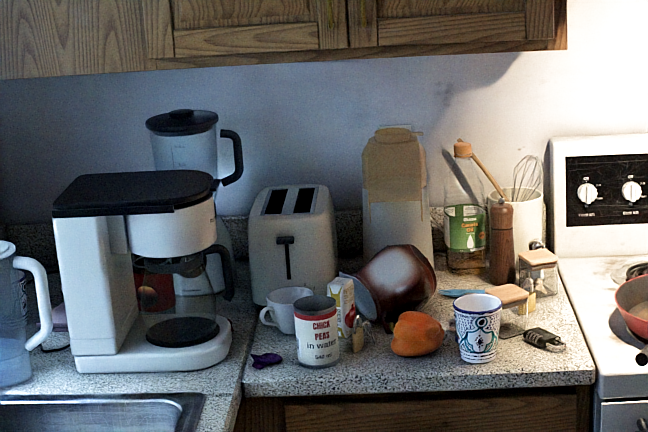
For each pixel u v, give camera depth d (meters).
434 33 2.002
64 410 1.851
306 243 2.125
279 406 1.960
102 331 1.921
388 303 2.054
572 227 2.354
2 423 1.866
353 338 1.967
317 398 1.952
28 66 2.080
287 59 2.051
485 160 2.405
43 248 2.500
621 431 1.870
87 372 1.949
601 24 2.301
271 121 2.403
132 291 2.067
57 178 2.468
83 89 2.402
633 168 2.319
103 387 1.897
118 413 1.847
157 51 2.038
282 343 2.033
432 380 1.880
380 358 1.946
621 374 1.844
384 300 2.050
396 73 2.357
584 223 2.350
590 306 2.115
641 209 2.337
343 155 2.418
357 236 2.452
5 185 2.479
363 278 2.064
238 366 1.949
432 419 1.930
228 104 2.396
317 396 1.950
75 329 1.923
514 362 1.894
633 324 1.931
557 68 2.335
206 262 2.240
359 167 2.424
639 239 2.353
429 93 2.366
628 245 2.358
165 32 2.026
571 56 2.325
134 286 2.084
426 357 1.938
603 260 2.345
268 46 2.025
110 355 1.940
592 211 2.344
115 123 2.422
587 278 2.253
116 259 1.961
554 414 1.915
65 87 2.403
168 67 2.067
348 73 2.362
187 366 1.934
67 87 2.402
